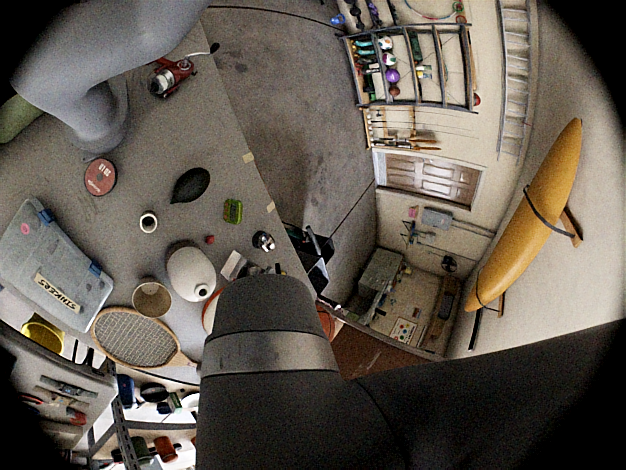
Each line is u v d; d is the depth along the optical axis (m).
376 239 4.440
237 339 0.062
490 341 1.052
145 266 0.290
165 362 0.325
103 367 0.250
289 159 1.510
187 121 0.287
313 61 1.296
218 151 0.375
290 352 0.060
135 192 0.245
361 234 3.406
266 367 0.052
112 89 0.098
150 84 0.180
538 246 0.563
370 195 3.285
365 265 4.243
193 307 0.413
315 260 1.373
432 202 2.719
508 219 1.534
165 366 0.317
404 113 2.046
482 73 0.805
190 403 0.646
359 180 2.730
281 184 1.524
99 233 0.188
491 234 2.073
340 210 2.472
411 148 2.324
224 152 0.389
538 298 0.532
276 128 1.298
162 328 0.333
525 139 0.849
